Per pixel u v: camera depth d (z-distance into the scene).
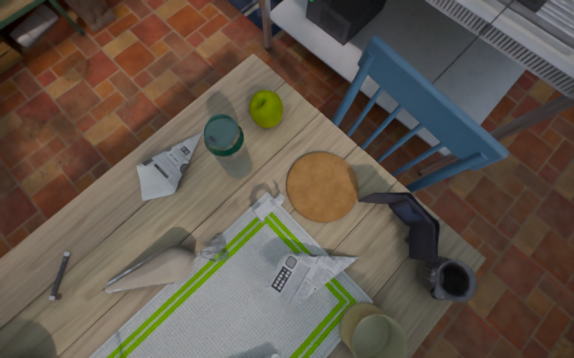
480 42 1.398
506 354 1.228
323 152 0.656
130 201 0.633
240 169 0.576
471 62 1.365
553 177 1.450
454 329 1.254
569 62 0.632
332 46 1.384
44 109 1.533
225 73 1.603
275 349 0.553
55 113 1.527
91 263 0.596
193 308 0.571
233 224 0.618
